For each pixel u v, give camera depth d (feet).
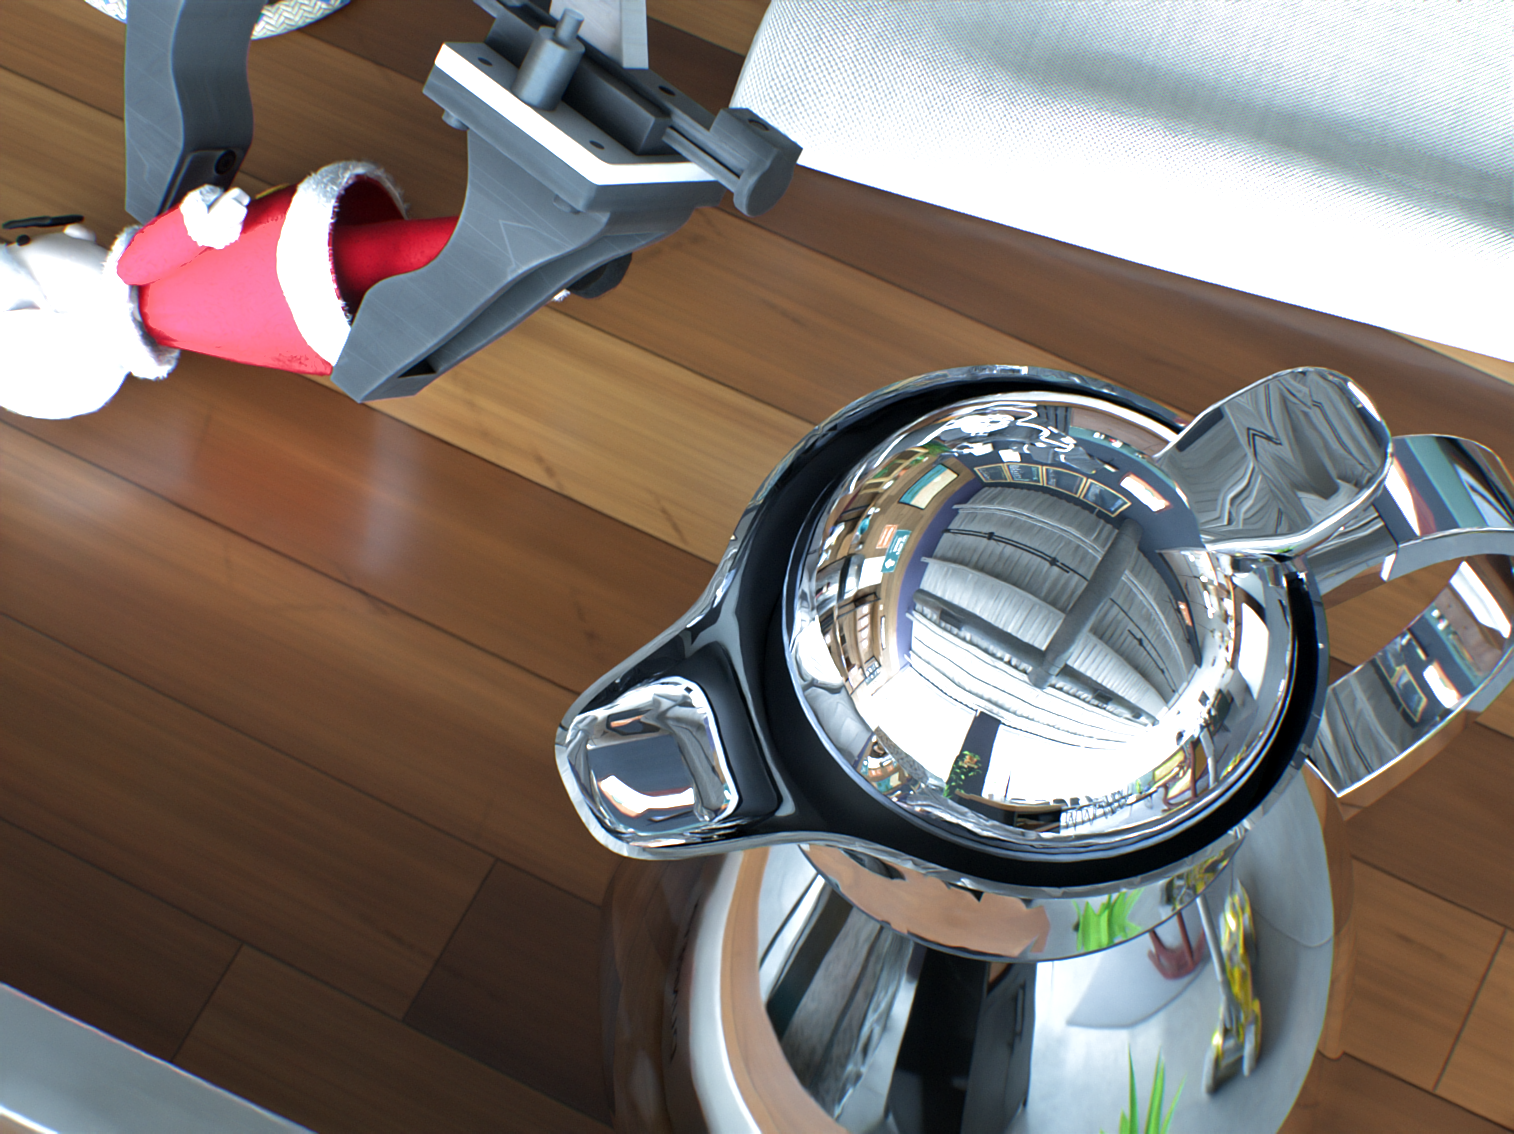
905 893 1.542
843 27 2.408
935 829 1.505
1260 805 1.517
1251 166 2.356
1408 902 2.162
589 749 1.510
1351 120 2.409
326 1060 2.118
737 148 1.995
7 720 2.223
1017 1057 1.640
